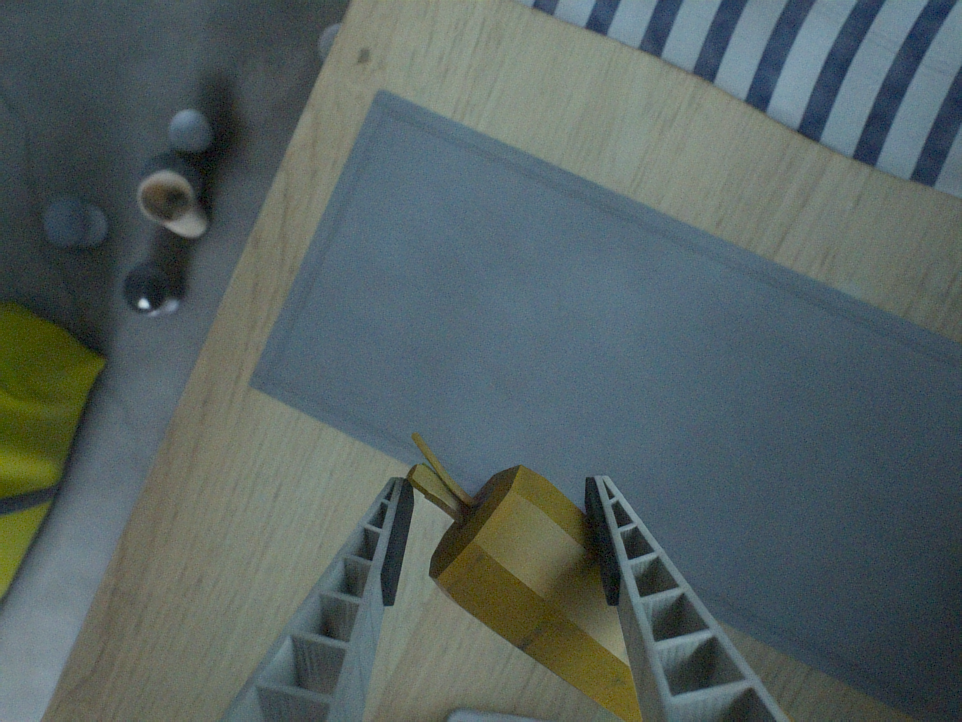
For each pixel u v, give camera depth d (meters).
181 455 0.361
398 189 0.341
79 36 1.211
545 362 0.335
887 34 0.311
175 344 1.209
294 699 0.086
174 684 0.366
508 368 0.337
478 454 0.341
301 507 0.354
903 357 0.316
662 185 0.327
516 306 0.336
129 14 1.198
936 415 0.315
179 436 0.360
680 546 0.331
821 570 0.323
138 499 0.365
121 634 0.368
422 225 0.340
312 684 0.099
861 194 0.316
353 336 0.346
